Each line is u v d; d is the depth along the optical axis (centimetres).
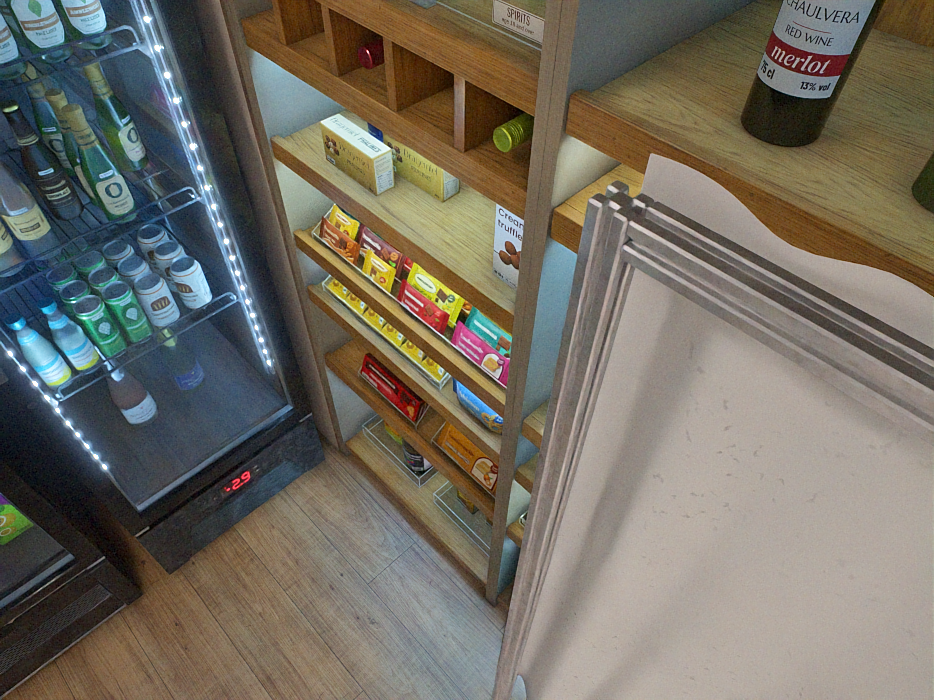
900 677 35.2
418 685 168.5
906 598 32.6
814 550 33.7
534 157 71.7
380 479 196.3
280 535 193.9
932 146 60.8
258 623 177.8
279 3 94.1
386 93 90.3
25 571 152.8
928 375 20.7
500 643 175.2
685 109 64.5
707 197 27.6
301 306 158.7
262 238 151.7
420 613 180.0
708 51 72.2
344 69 92.9
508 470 122.8
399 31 77.4
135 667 170.5
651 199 26.2
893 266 50.0
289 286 156.4
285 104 119.4
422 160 108.2
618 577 50.2
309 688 167.7
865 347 21.4
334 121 112.8
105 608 172.5
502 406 111.0
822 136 61.7
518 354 97.1
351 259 132.0
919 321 23.6
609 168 79.1
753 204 55.8
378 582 185.3
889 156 59.7
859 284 24.4
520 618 63.9
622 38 65.1
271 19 104.4
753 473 34.8
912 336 24.1
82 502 195.8
